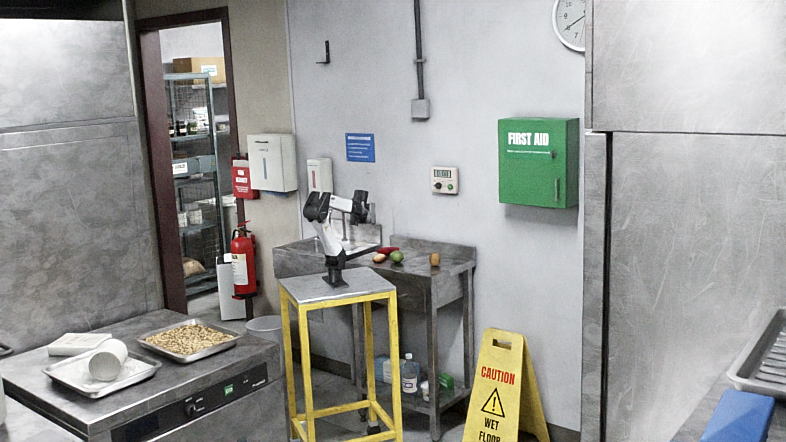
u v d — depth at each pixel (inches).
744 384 37.05
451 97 136.91
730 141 51.78
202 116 230.38
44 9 118.44
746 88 50.45
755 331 43.89
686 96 53.16
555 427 135.53
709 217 53.71
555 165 119.82
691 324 56.06
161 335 102.41
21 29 96.88
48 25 99.72
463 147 137.28
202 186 269.77
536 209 129.80
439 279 130.44
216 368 91.78
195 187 267.33
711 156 52.81
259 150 167.09
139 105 201.45
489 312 140.47
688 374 56.93
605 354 61.76
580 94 120.52
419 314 151.94
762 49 49.34
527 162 123.03
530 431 137.33
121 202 111.27
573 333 129.63
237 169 177.94
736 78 50.75
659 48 53.76
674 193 55.04
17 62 96.90
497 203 134.78
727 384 38.98
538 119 120.86
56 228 103.45
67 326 106.12
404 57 142.14
